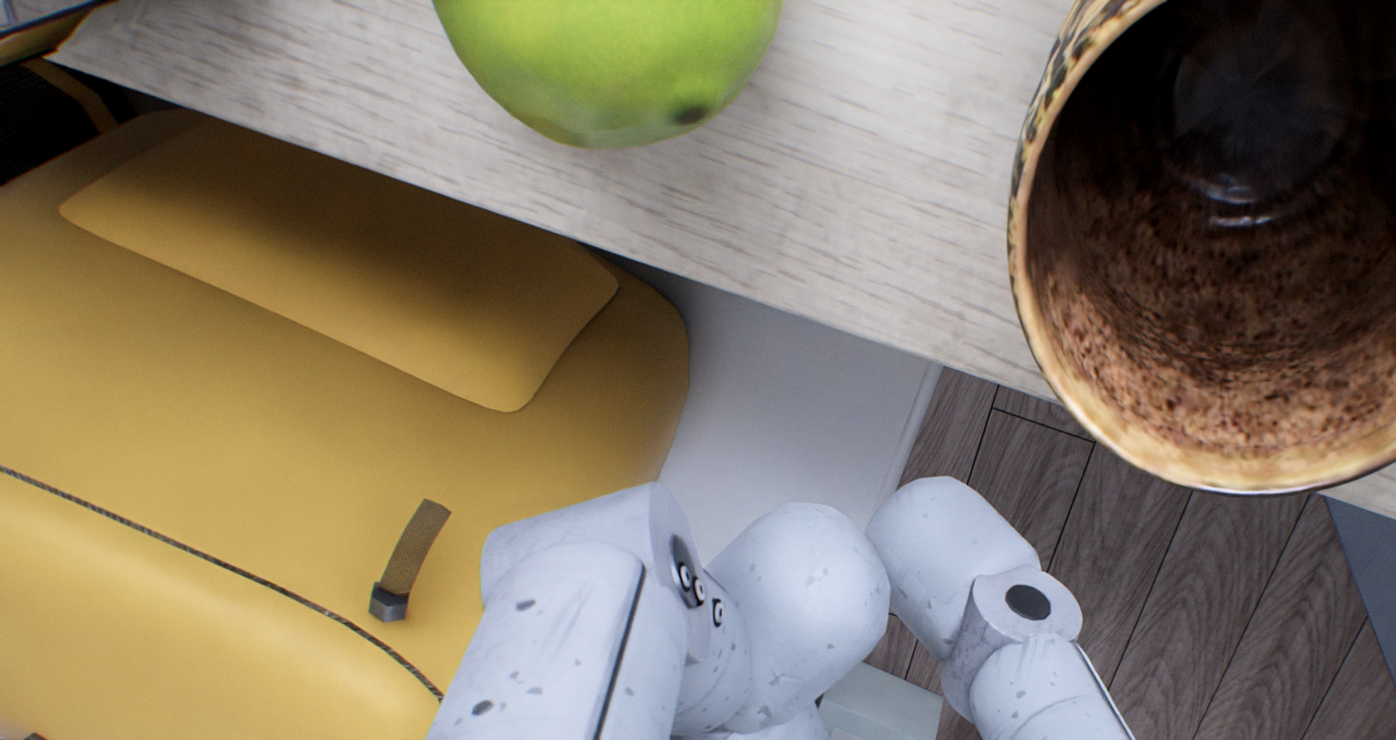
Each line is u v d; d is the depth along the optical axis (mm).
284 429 448
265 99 310
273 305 485
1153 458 218
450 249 525
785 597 189
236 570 402
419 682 409
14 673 414
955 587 230
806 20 282
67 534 389
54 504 393
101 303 458
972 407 1124
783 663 193
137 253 483
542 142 305
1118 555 1172
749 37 239
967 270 304
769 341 616
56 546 387
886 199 298
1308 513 1123
